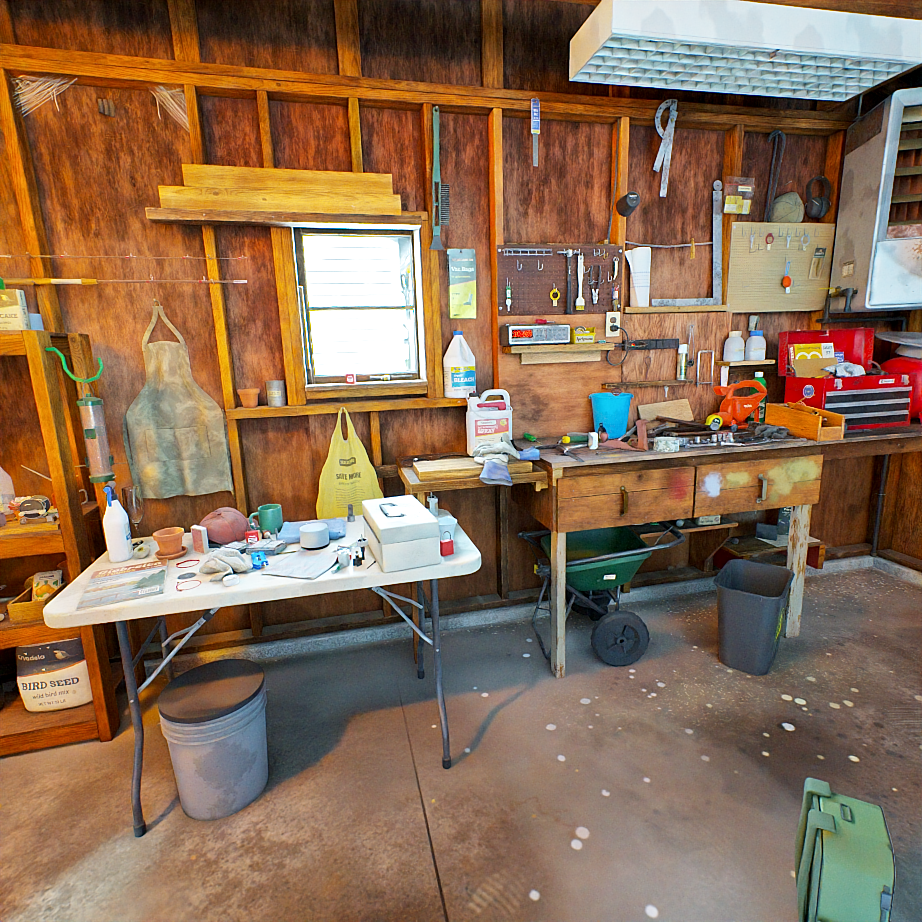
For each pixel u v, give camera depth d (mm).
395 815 1657
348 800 1718
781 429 2465
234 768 1655
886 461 3196
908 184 2486
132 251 2202
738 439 2390
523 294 2520
